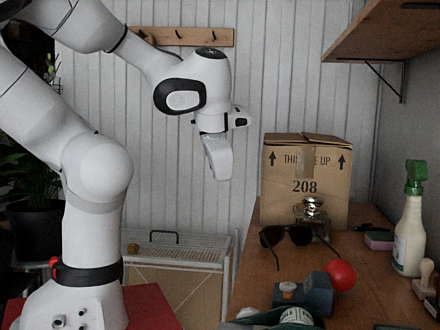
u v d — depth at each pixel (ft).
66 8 2.489
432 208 3.466
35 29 23.561
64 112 2.550
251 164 5.755
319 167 4.044
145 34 5.509
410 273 3.007
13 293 4.014
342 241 3.792
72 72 5.852
